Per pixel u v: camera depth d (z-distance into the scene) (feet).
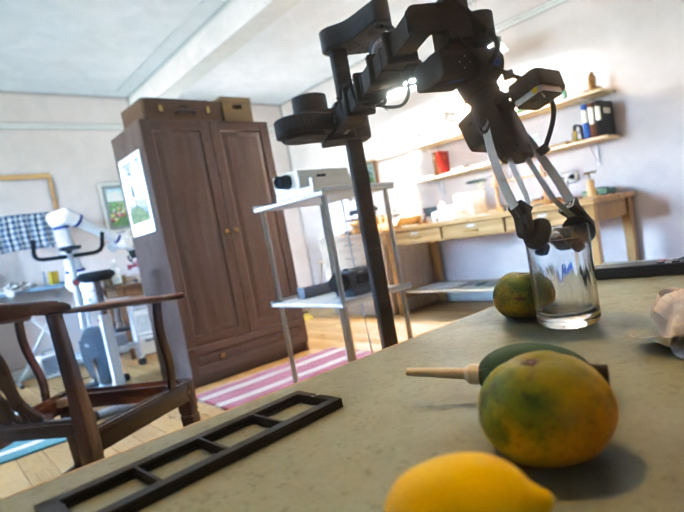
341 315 8.291
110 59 14.162
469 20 2.089
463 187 15.625
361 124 3.908
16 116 15.363
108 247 15.402
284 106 21.476
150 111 10.742
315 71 18.087
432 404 1.401
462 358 1.796
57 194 15.966
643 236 12.135
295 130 3.536
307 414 1.406
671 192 11.532
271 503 1.009
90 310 4.805
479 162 15.047
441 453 1.103
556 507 0.844
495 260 15.274
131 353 15.551
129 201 11.519
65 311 4.643
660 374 1.348
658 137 11.517
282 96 20.512
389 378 1.702
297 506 0.981
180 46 14.066
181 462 1.285
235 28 11.998
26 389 13.720
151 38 13.268
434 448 1.132
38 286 15.485
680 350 1.499
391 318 4.105
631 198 12.172
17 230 14.011
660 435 1.026
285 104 21.399
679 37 10.878
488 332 2.111
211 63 13.774
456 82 2.172
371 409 1.439
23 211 15.341
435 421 1.281
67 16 11.445
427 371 1.400
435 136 16.039
